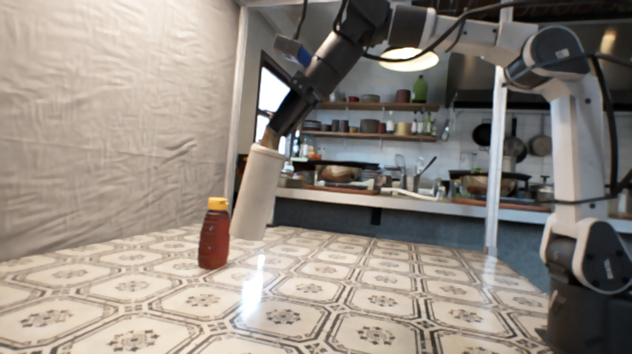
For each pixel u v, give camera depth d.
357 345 0.408
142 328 0.407
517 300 0.634
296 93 0.500
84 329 0.394
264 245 0.928
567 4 1.890
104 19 0.780
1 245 0.614
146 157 0.937
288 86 3.581
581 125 0.433
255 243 0.944
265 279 0.632
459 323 0.502
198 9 1.110
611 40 2.623
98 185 0.799
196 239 0.933
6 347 0.346
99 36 0.770
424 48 0.486
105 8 0.780
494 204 1.089
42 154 0.669
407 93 3.549
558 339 0.439
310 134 3.848
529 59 0.429
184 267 0.665
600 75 0.408
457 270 0.828
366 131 3.631
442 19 0.464
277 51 0.510
